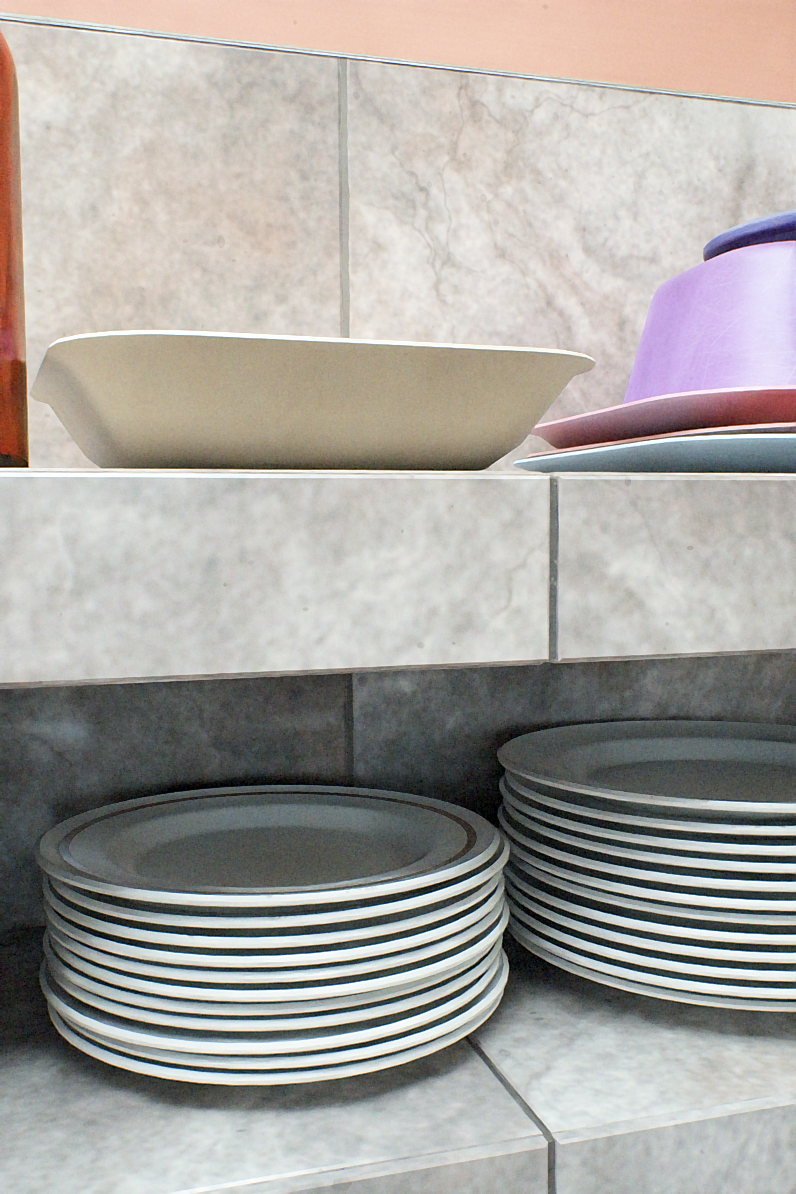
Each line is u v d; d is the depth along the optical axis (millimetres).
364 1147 426
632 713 766
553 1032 521
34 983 580
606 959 536
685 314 575
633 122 738
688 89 757
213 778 689
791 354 524
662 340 597
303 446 425
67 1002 481
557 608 420
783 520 443
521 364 430
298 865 526
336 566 393
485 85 709
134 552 374
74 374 426
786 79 777
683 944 511
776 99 776
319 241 686
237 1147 426
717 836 532
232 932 453
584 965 530
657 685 770
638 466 531
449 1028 470
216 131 664
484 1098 462
